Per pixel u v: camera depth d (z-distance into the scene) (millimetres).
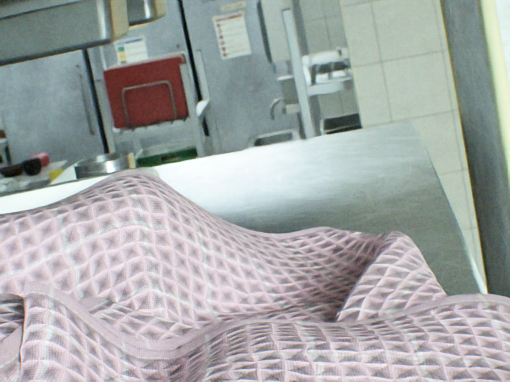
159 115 5973
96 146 8677
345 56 4453
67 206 557
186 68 5830
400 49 3913
